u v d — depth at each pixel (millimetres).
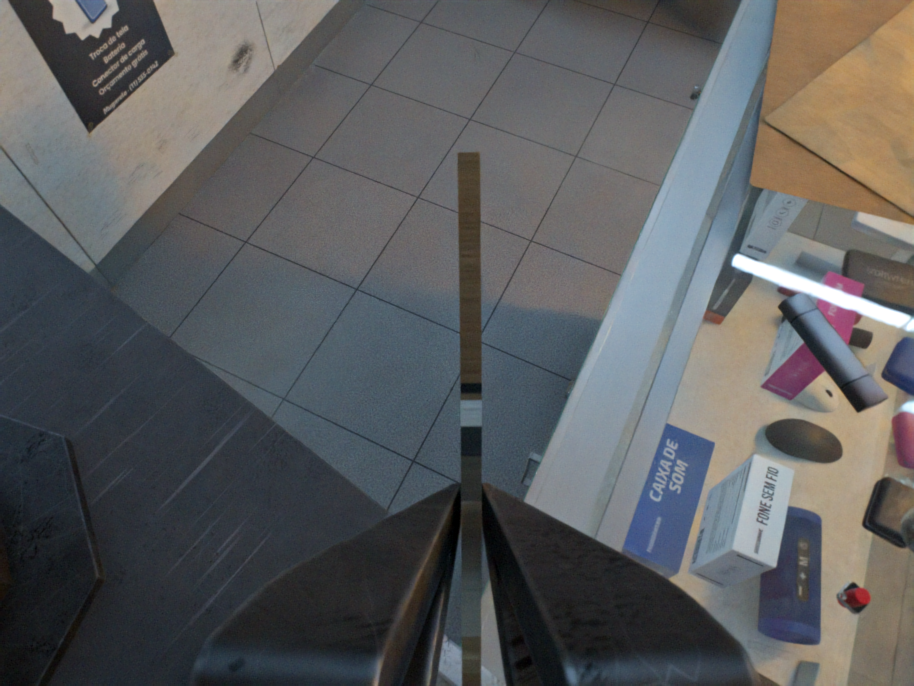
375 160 1889
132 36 1418
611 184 1850
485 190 1837
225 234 1757
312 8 1972
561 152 1908
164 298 1658
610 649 68
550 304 1655
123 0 1362
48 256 438
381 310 1644
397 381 1549
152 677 317
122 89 1448
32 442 365
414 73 2069
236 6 1674
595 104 2006
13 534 341
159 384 393
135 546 347
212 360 1574
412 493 1420
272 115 1975
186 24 1545
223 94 1760
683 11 2226
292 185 1842
